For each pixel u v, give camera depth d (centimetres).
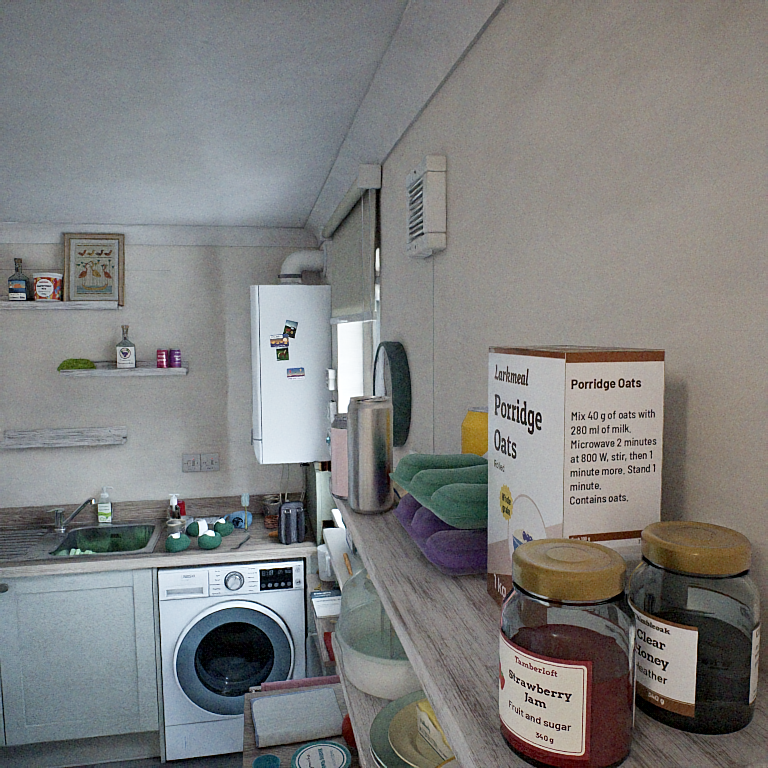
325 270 302.1
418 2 99.3
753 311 43.7
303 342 285.5
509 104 84.3
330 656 188.5
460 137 104.5
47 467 313.4
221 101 144.1
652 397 43.0
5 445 298.4
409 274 141.1
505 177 86.3
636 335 57.4
